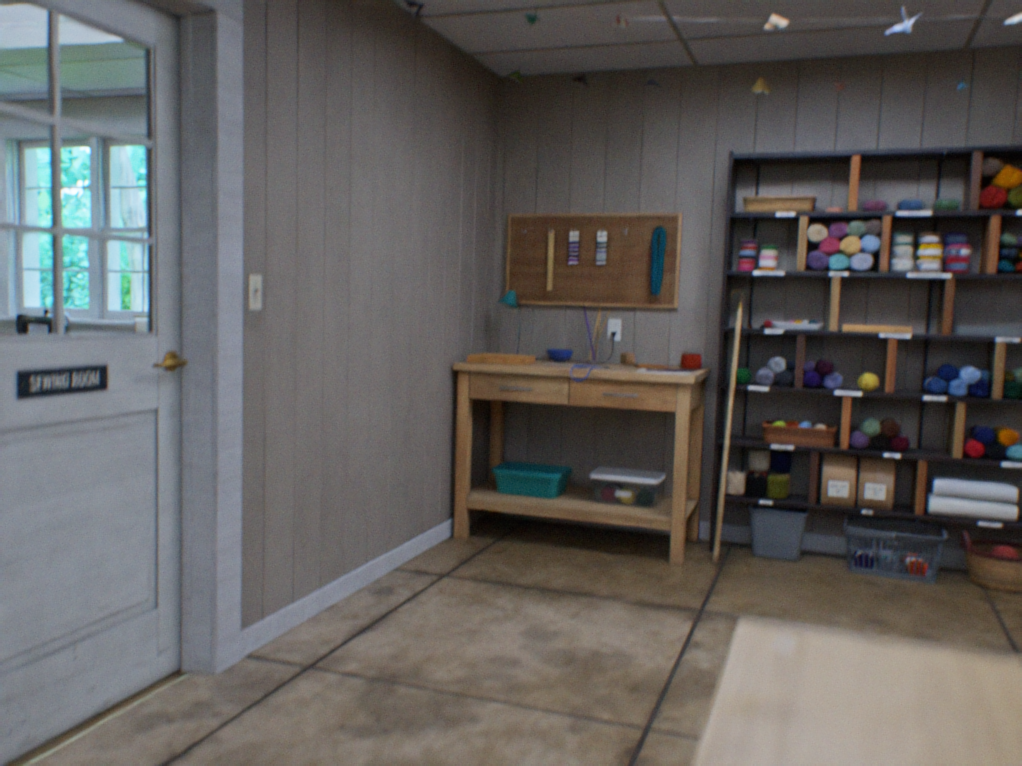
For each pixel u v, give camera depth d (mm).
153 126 2763
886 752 637
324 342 3536
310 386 3460
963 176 4402
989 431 4229
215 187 2860
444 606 3716
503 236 5178
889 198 4509
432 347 4483
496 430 5190
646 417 4983
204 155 2859
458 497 4751
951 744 652
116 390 2675
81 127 2511
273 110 3142
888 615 3783
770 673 765
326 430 3588
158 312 2819
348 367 3721
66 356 2496
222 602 2999
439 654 3215
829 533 4714
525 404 5207
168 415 2887
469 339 4929
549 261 5048
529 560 4409
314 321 3460
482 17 4054
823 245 4398
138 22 2680
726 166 4750
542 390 4559
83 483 2583
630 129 4900
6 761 2398
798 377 4483
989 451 4240
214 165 2856
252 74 3023
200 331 2912
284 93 3197
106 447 2655
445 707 2802
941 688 748
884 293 4546
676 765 2495
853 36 4196
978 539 4398
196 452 2951
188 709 2746
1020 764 628
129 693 2802
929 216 4277
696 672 3128
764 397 4771
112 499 2689
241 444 3044
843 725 675
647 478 4612
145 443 2803
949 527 4527
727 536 4871
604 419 5061
